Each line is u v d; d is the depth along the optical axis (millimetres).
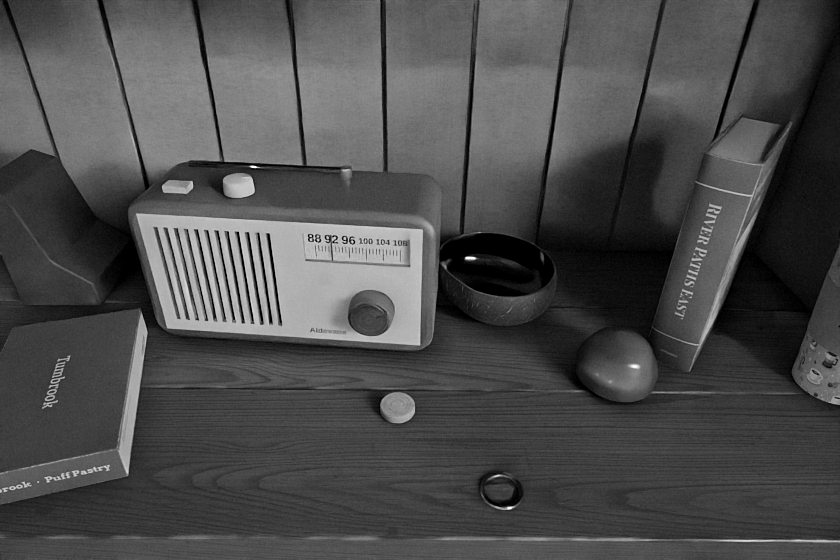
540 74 620
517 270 656
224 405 497
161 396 505
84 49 602
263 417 487
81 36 596
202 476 436
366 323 510
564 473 445
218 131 660
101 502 415
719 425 490
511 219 714
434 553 406
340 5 582
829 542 403
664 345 546
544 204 703
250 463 447
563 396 515
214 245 501
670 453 464
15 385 468
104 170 675
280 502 418
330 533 399
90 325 535
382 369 540
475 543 400
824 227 616
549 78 622
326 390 515
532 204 703
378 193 506
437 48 605
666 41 603
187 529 399
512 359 556
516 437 474
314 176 534
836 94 601
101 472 424
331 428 478
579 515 415
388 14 587
